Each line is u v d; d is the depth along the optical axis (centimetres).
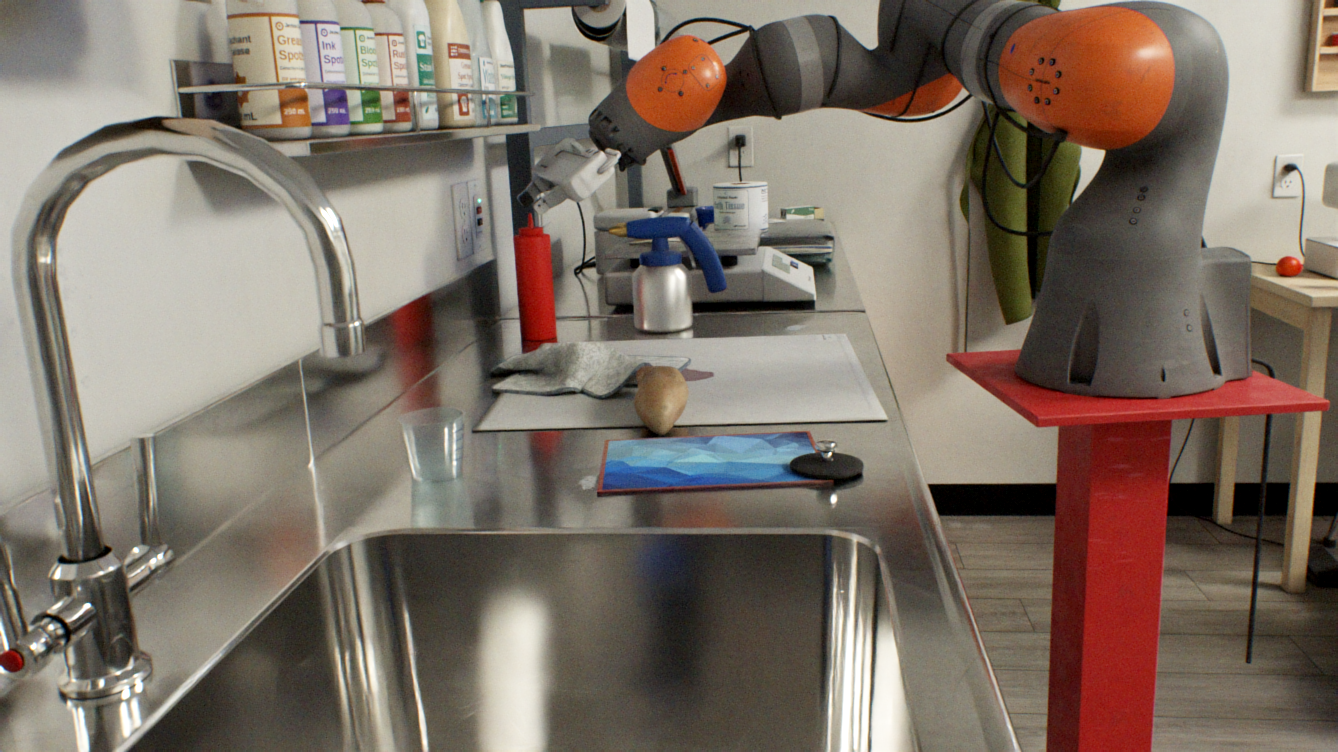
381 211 135.2
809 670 89.7
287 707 79.4
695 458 105.8
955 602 73.5
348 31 108.6
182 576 84.0
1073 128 123.8
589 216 272.3
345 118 104.0
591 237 274.5
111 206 81.9
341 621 89.0
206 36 95.6
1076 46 120.6
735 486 97.8
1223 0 289.1
